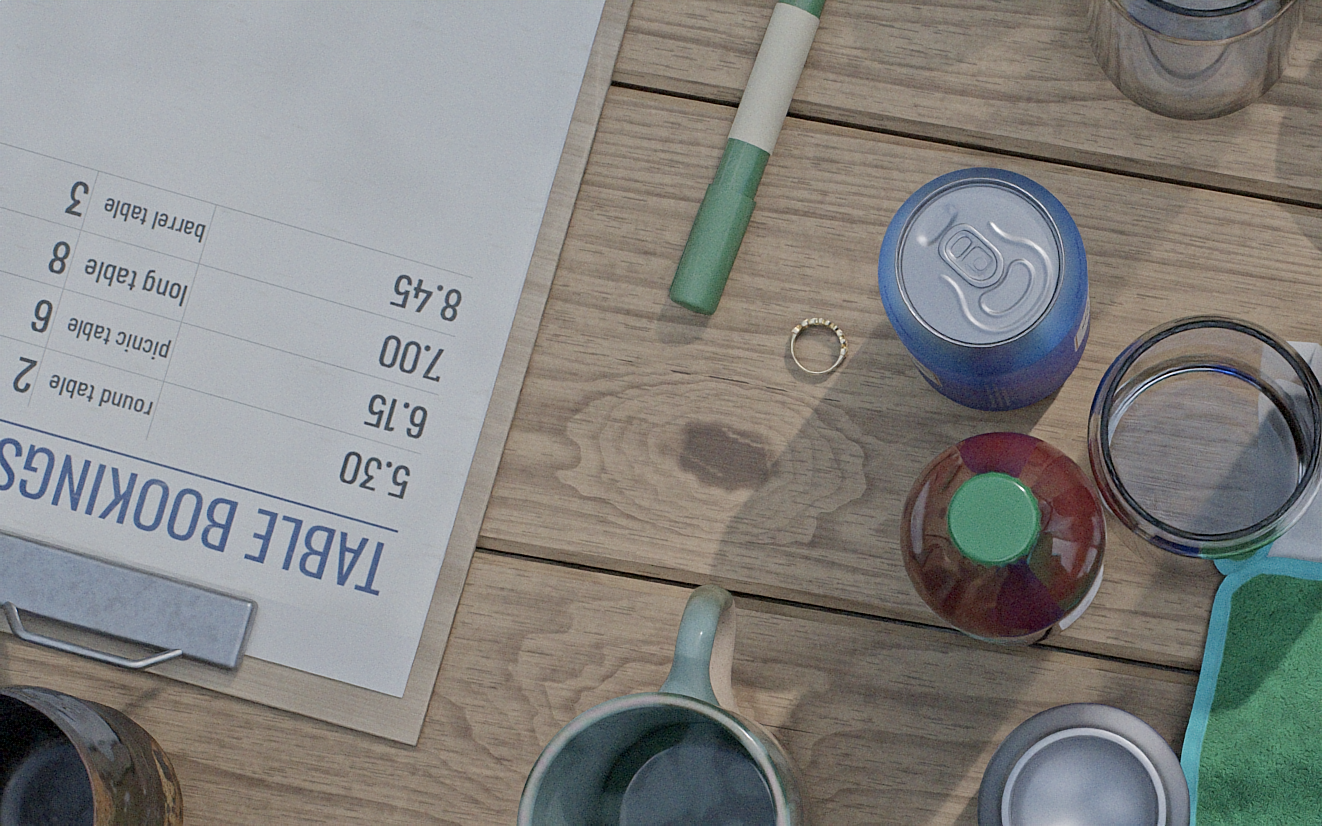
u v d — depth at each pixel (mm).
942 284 837
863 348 955
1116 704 950
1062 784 838
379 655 945
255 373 949
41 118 952
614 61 956
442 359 949
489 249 951
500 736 948
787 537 952
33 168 952
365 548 946
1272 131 960
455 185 952
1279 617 948
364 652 945
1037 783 835
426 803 947
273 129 953
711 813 939
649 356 955
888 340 955
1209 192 962
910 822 948
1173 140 959
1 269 950
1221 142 959
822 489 953
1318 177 959
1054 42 961
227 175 952
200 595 938
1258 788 932
